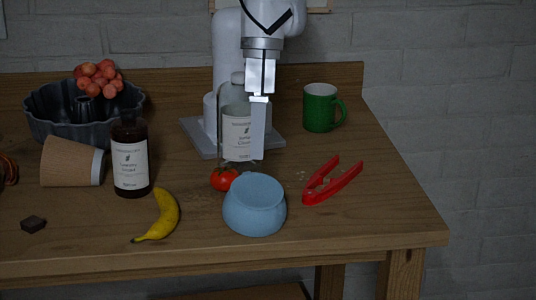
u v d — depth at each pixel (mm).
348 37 1924
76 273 1338
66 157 1477
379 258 1513
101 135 1602
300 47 1911
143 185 1490
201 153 1647
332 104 1743
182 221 1430
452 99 2050
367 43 1936
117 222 1421
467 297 2383
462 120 2086
